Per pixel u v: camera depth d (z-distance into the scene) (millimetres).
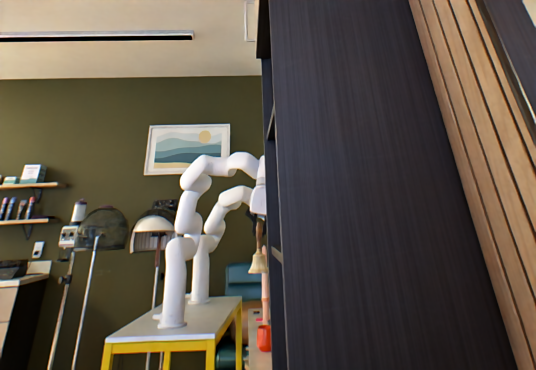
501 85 561
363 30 829
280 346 890
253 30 3413
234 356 2515
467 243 615
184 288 1601
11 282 2849
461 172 658
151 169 3785
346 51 798
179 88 4277
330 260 593
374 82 763
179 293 1574
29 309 2995
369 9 860
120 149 3884
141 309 3190
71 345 3049
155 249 2960
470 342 548
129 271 3327
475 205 619
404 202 644
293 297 565
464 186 649
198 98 4224
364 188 653
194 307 1875
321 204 636
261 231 1380
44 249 3386
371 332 548
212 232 2131
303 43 804
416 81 768
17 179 3573
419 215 634
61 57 3773
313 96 741
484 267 598
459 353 541
